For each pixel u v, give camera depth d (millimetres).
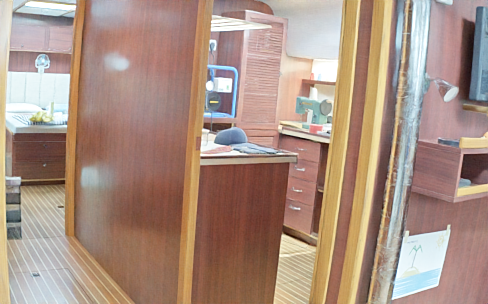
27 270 2826
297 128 4046
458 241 1657
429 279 1580
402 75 1214
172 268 2208
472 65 1399
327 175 1379
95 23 3094
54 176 4997
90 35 3178
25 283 2644
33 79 6519
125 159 2645
